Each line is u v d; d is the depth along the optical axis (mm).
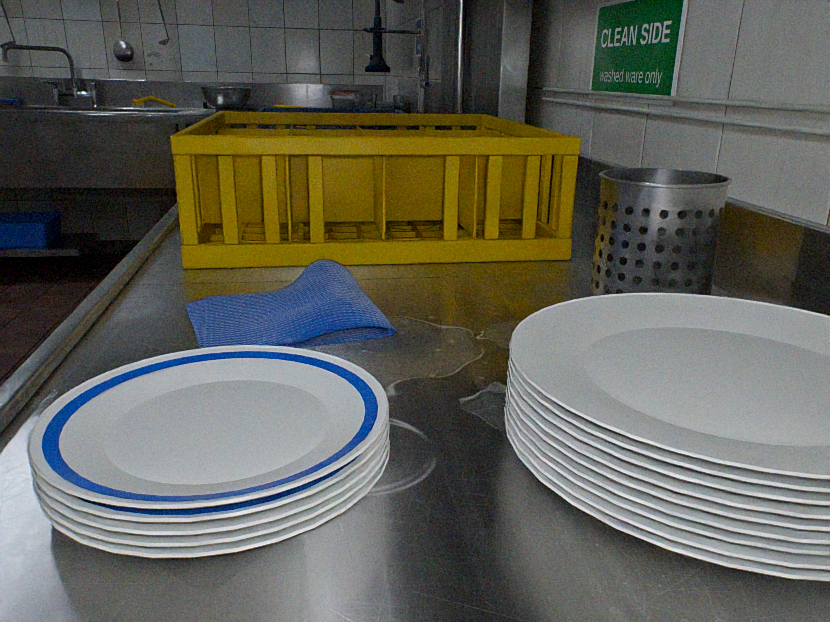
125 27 4031
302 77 4252
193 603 330
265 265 883
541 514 399
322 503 368
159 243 983
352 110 2619
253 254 876
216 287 801
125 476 366
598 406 383
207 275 846
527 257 932
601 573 354
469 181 933
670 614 329
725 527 330
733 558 343
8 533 378
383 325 655
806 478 329
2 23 3941
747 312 537
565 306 535
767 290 747
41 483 355
